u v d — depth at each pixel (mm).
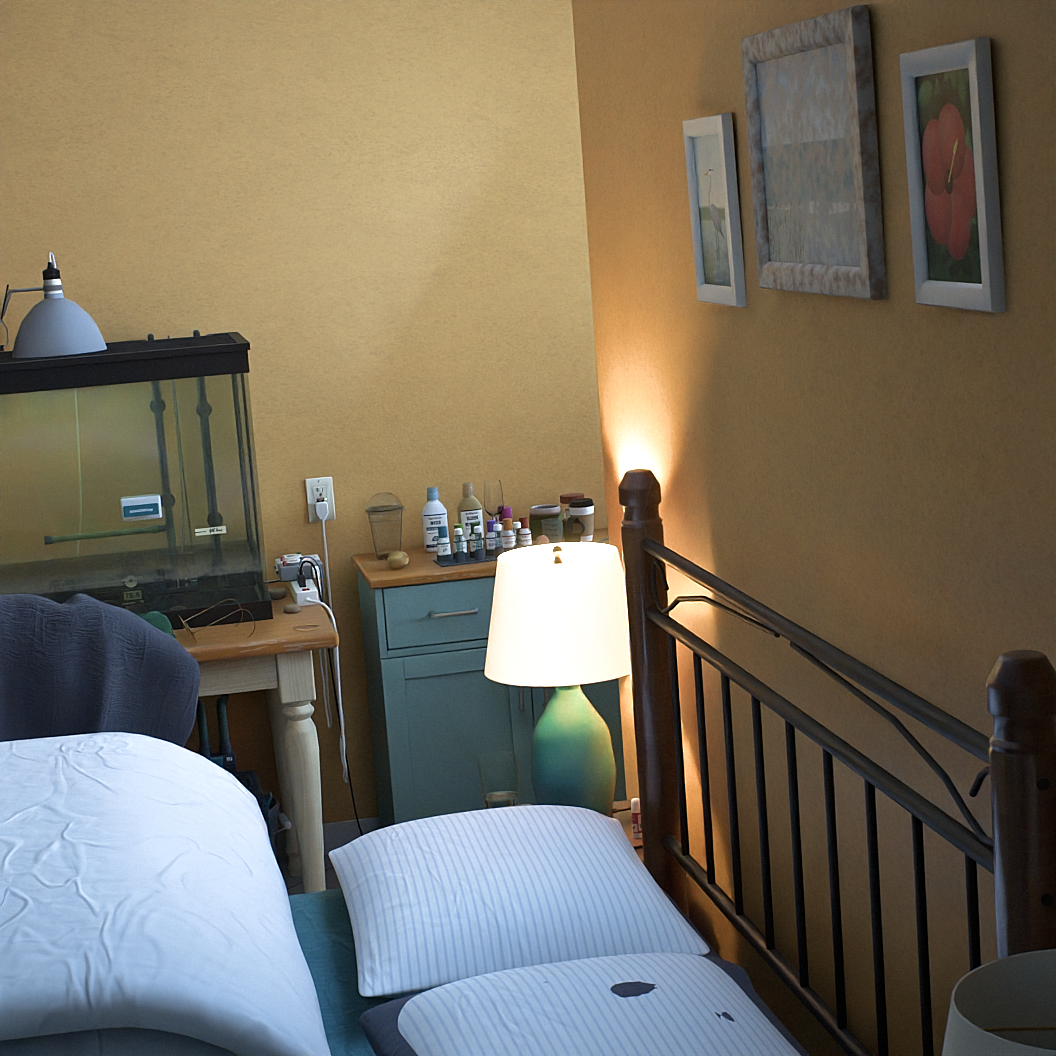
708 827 3076
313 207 5401
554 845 2930
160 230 5336
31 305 5302
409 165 5433
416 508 5563
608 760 3619
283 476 5484
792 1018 3022
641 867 2942
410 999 2527
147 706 4423
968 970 2322
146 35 5263
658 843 3342
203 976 2091
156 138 5303
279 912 2491
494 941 2696
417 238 5463
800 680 2818
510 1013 2349
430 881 2830
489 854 2901
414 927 2724
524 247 5520
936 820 2133
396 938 2715
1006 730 1893
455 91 5429
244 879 2503
